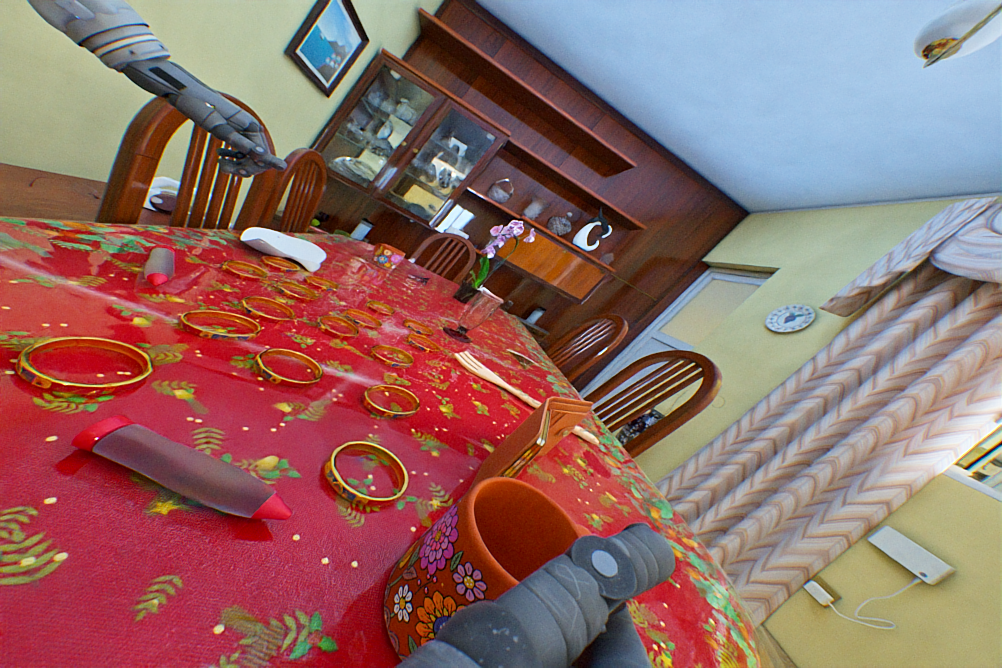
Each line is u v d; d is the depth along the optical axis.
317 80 1.713
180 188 0.594
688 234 2.984
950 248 1.417
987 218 1.422
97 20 0.293
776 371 1.905
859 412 1.448
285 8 1.312
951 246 1.420
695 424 2.076
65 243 0.346
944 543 1.114
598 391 1.130
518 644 0.063
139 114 0.487
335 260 0.871
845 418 1.459
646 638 0.243
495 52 2.310
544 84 2.419
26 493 0.151
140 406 0.218
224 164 0.400
